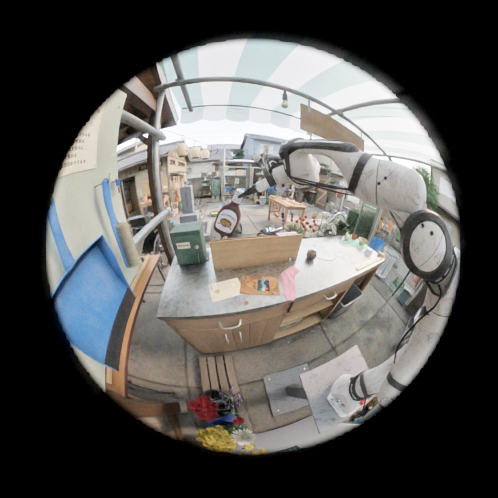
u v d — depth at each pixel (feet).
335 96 1.308
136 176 10.918
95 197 0.505
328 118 2.049
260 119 3.230
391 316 3.432
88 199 0.416
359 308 4.392
